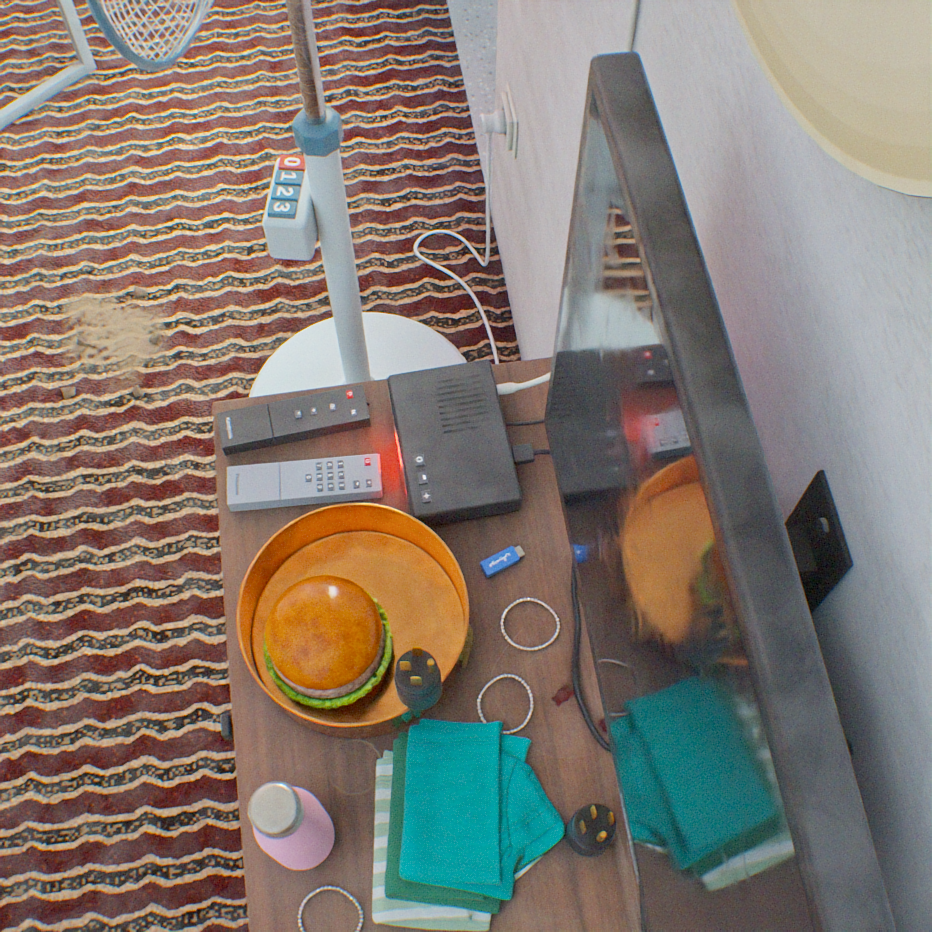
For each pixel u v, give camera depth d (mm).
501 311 1979
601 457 750
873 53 396
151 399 1897
